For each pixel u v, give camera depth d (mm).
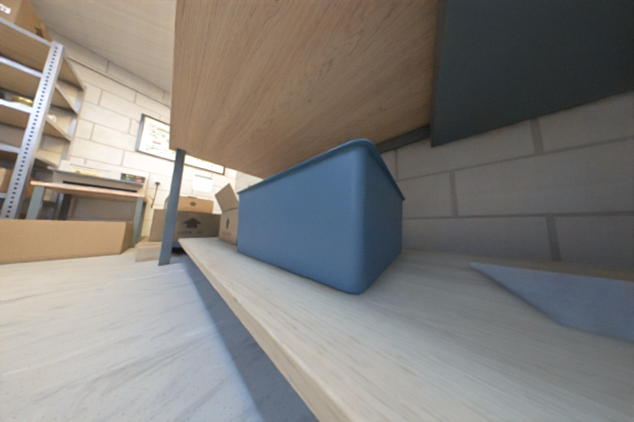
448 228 503
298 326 101
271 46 311
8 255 648
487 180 452
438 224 522
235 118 522
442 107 342
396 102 443
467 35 215
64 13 1048
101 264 672
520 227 401
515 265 293
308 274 190
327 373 69
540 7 187
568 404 58
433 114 387
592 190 338
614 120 330
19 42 920
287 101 447
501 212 427
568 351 84
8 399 155
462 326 104
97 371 187
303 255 199
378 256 200
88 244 805
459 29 209
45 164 1046
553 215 370
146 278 509
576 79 274
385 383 65
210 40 303
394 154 655
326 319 109
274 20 272
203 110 488
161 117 1607
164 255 677
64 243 751
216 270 223
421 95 419
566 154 366
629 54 234
